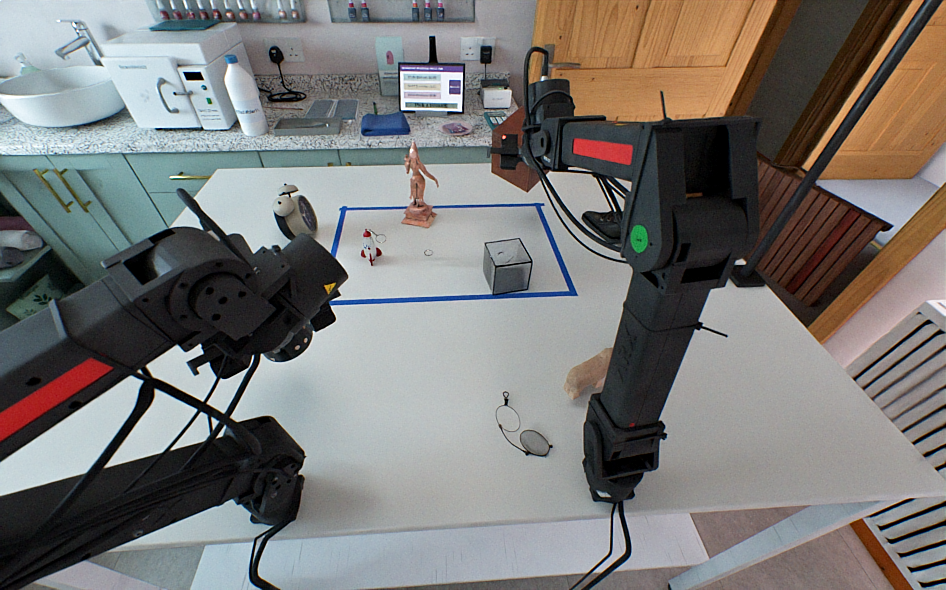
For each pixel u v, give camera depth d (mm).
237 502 409
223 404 611
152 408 605
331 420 593
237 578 980
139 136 1338
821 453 562
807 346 702
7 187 1384
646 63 1580
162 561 1195
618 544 1039
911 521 1049
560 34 1479
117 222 1517
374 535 1050
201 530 486
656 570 1187
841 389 638
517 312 757
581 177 1149
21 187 1396
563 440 573
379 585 971
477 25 1590
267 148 1330
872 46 2473
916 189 2872
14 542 242
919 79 2486
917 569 1041
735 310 765
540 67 1552
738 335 719
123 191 1430
